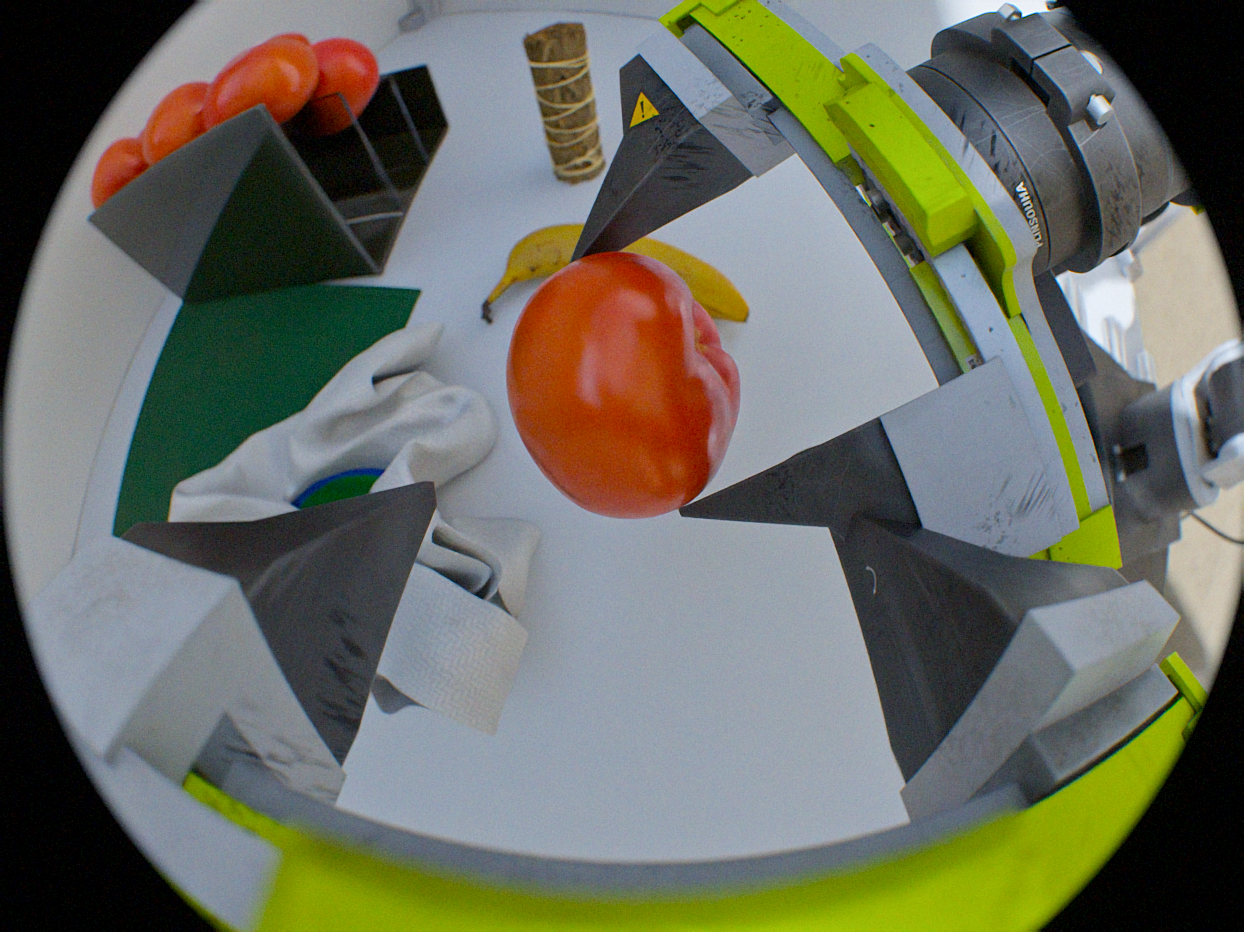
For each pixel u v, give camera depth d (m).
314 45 0.168
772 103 0.092
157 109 0.114
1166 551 0.196
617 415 0.103
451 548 0.190
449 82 0.364
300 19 0.269
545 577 0.244
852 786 0.206
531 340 0.109
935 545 0.067
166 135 0.126
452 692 0.166
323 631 0.054
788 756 0.214
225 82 0.117
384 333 0.281
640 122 0.105
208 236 0.214
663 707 0.225
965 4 0.197
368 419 0.222
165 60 0.150
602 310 0.103
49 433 0.200
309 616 0.051
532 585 0.243
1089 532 0.063
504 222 0.303
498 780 0.215
